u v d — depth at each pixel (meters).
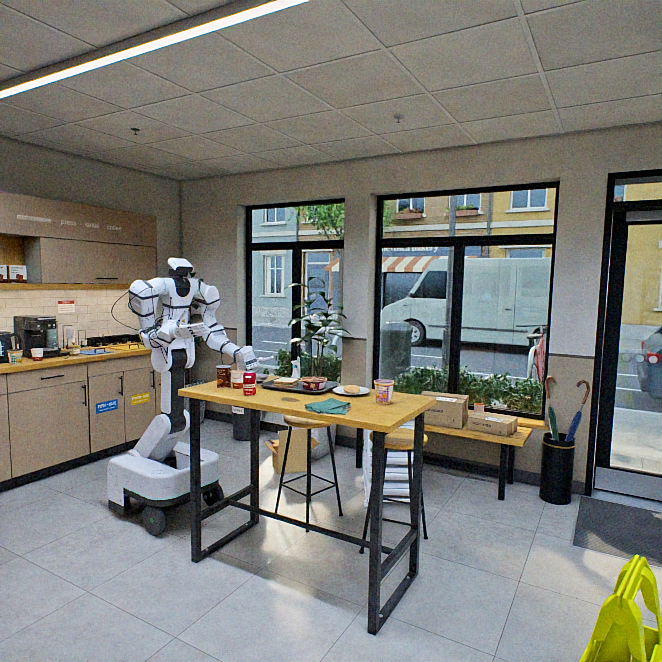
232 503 2.840
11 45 2.315
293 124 3.402
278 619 2.233
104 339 4.466
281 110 3.128
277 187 4.747
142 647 2.048
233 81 2.687
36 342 3.900
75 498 3.423
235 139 3.787
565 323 3.590
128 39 2.224
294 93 2.842
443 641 2.113
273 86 2.746
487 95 2.821
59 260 4.016
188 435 4.856
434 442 4.165
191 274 5.083
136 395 4.360
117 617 2.227
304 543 2.886
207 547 2.780
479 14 1.979
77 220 4.126
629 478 3.594
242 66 2.497
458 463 3.823
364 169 4.280
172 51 2.347
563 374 3.624
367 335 4.413
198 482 2.632
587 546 2.901
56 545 2.817
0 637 2.091
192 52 2.353
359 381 4.474
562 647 2.091
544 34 2.127
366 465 3.419
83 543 2.844
